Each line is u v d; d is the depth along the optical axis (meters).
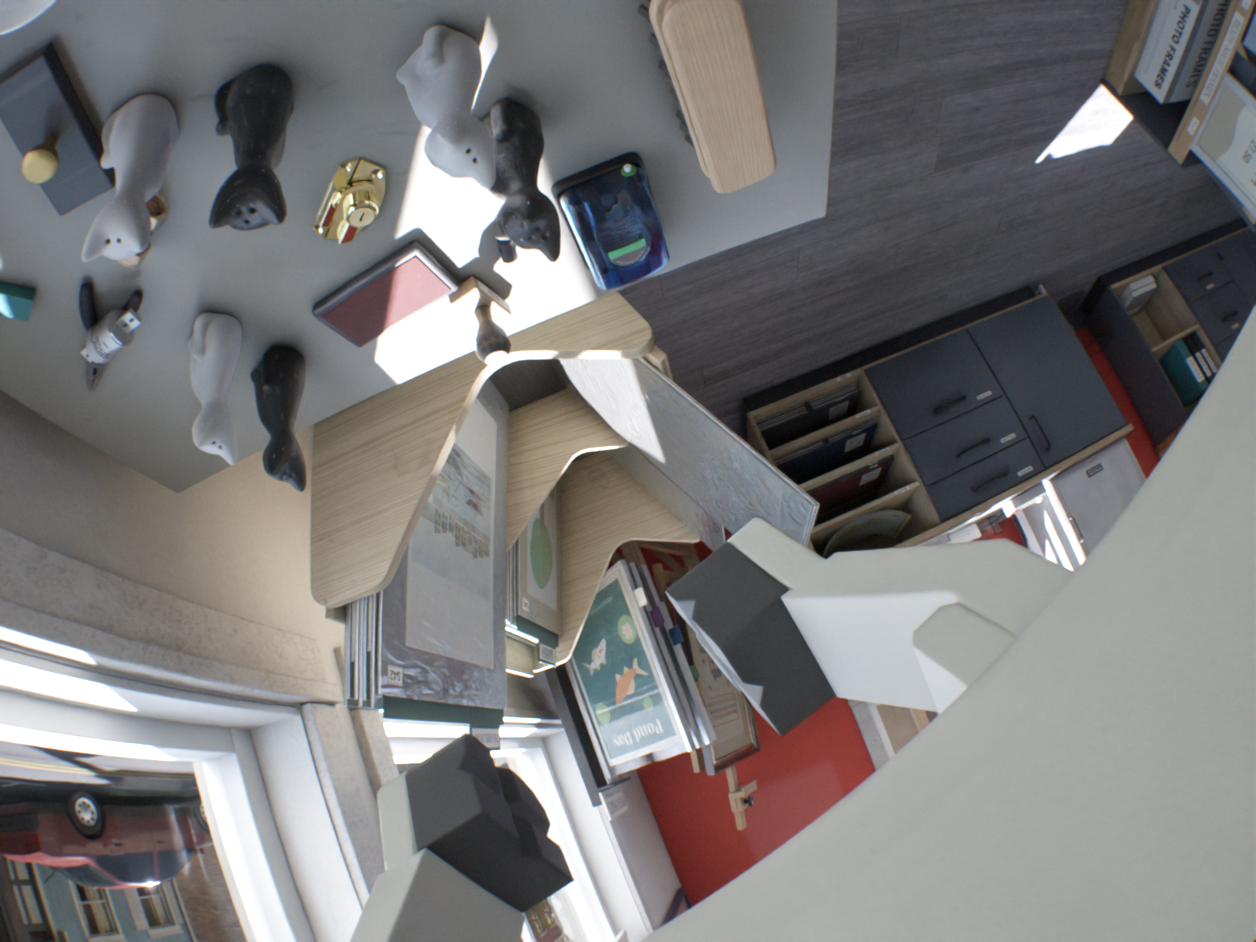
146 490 0.648
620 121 0.446
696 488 1.038
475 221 0.485
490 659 1.010
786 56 0.430
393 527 0.698
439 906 0.063
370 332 0.529
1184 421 2.567
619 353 0.732
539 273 0.563
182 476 0.608
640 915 1.821
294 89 0.329
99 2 0.214
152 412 0.511
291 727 0.780
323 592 0.686
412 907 0.059
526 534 1.228
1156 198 2.366
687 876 2.614
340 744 0.814
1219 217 2.776
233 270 0.428
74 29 0.217
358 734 0.896
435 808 0.071
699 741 1.451
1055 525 2.464
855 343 2.676
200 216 0.375
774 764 2.738
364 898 0.691
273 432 0.497
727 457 0.780
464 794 0.071
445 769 0.076
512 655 1.265
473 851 0.068
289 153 0.367
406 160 0.412
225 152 0.344
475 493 1.031
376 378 0.604
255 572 0.822
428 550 0.845
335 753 0.792
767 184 0.553
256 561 0.835
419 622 0.794
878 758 2.650
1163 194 2.350
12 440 0.447
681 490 1.167
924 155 1.748
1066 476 2.401
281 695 0.730
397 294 0.504
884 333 2.684
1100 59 1.488
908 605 0.061
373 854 0.751
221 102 0.295
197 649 0.621
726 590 0.078
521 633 1.244
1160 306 2.957
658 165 0.497
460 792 0.071
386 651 0.700
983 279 2.547
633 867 2.025
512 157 0.386
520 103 0.399
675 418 0.825
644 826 2.470
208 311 0.449
